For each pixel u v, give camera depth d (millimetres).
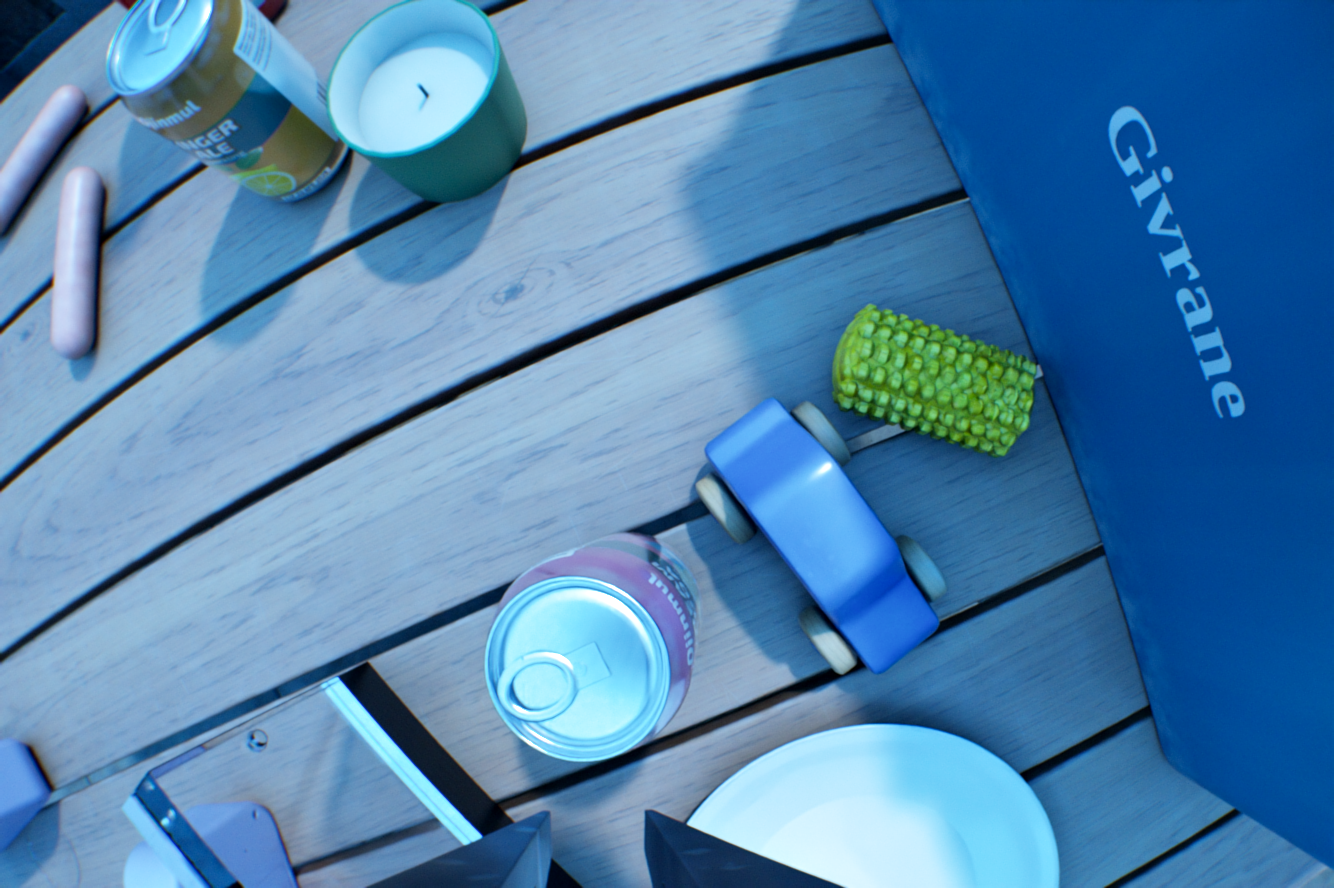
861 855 321
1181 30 148
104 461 276
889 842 322
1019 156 254
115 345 273
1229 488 216
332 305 288
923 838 324
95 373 272
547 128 294
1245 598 227
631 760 319
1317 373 159
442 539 300
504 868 88
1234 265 173
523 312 298
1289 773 229
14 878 273
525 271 297
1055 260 265
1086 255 243
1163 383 231
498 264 296
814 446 258
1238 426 200
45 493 271
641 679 194
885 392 276
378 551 297
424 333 294
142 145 267
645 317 304
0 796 230
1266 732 238
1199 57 147
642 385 306
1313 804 217
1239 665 244
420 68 248
